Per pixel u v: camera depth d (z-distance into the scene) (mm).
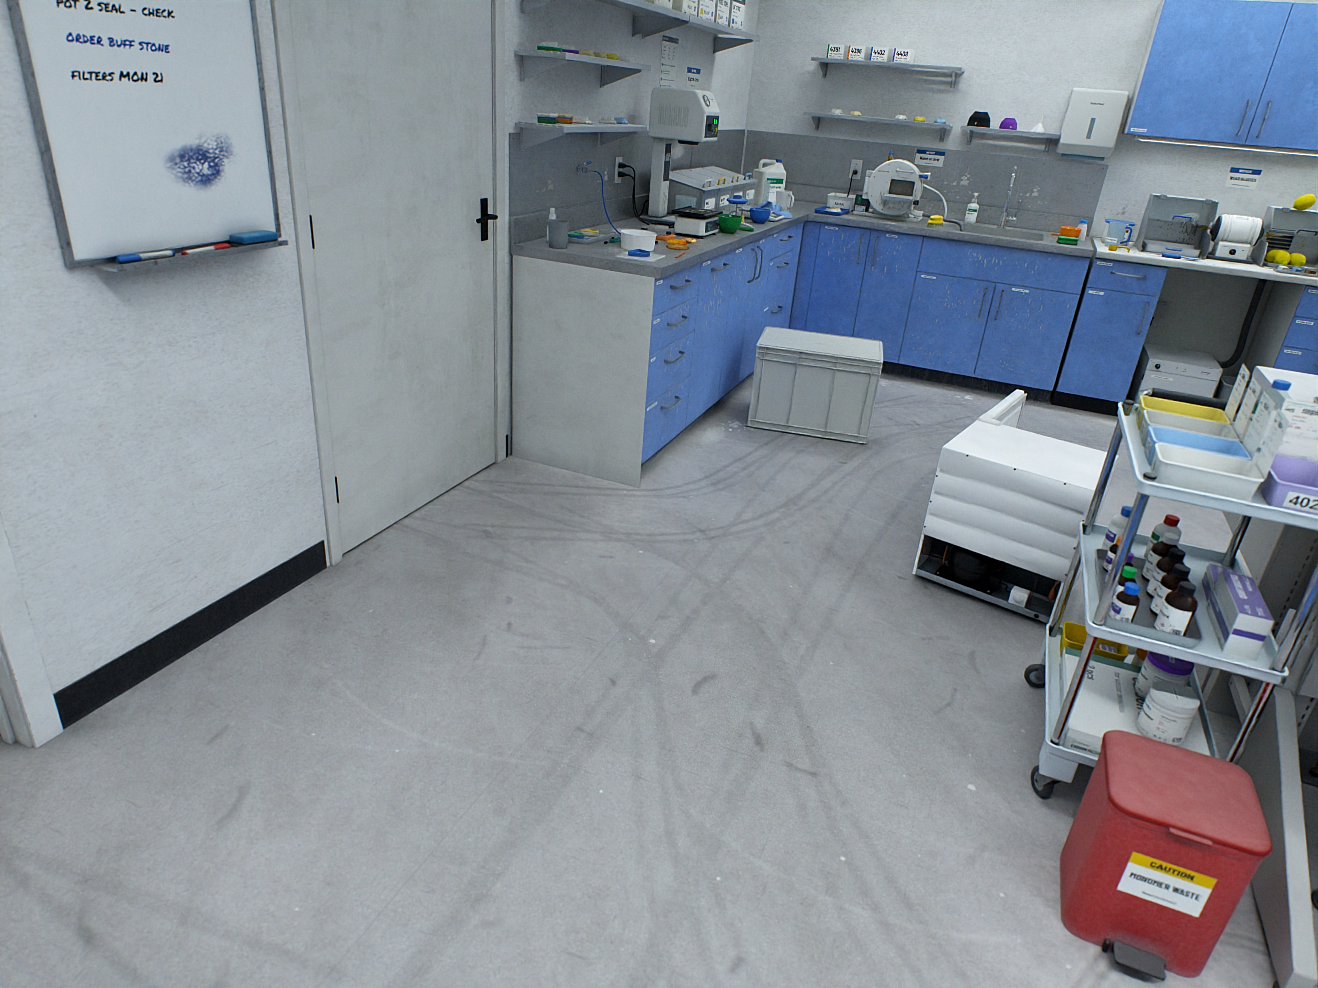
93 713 2076
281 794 1893
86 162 1759
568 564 2896
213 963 1529
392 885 1704
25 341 1741
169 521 2164
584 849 1821
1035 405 4947
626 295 3195
